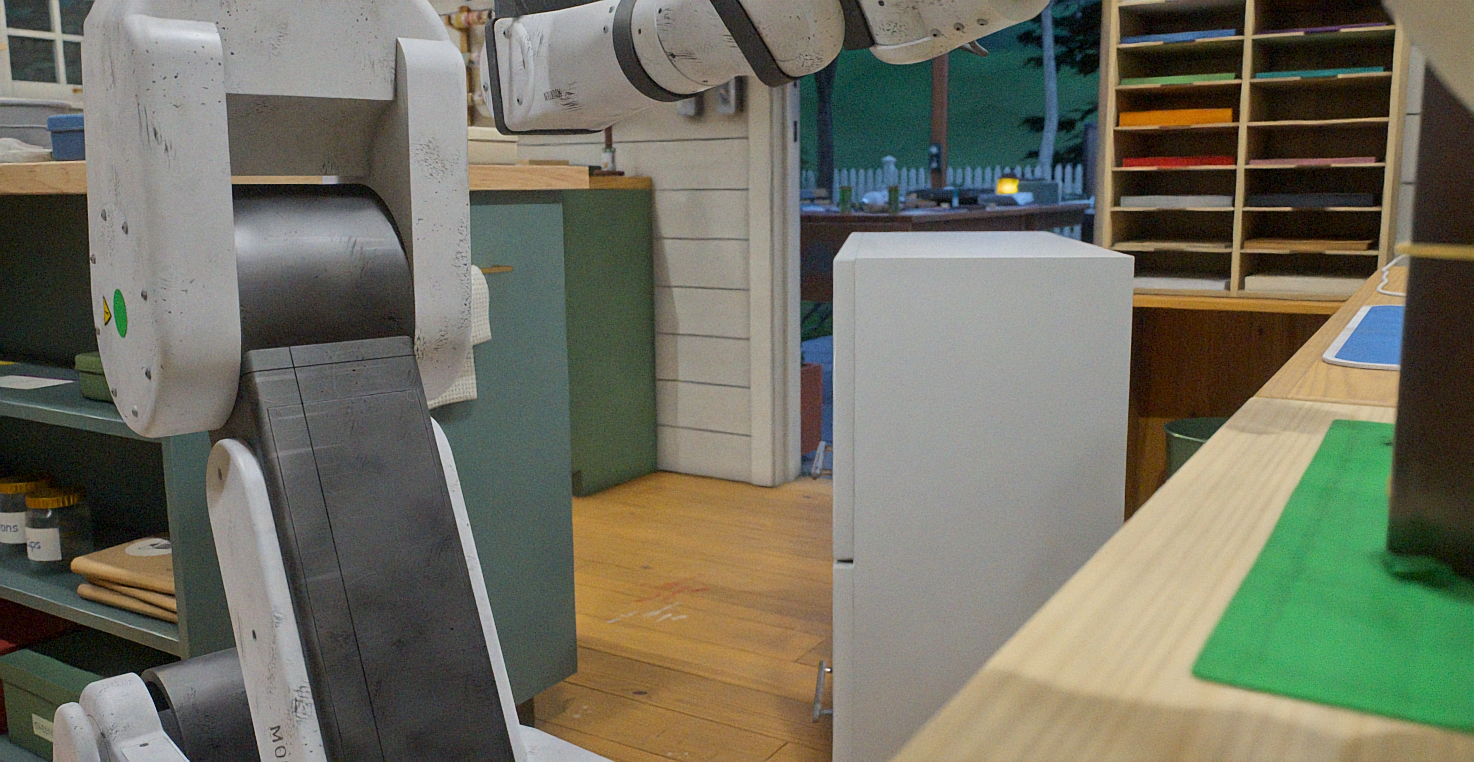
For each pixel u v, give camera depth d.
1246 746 0.223
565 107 0.867
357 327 0.727
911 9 0.640
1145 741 0.226
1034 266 1.370
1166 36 2.314
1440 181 0.309
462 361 0.792
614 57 0.807
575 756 0.968
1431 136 0.312
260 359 0.689
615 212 3.252
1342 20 2.427
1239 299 2.279
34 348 1.775
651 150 3.375
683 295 3.385
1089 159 7.747
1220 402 2.652
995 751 0.222
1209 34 2.272
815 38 0.672
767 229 3.194
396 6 0.724
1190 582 0.316
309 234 0.715
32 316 1.766
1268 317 2.576
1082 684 0.252
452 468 0.751
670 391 3.457
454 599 0.717
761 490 3.280
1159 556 0.338
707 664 2.085
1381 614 0.288
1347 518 0.370
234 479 0.683
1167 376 2.705
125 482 1.696
